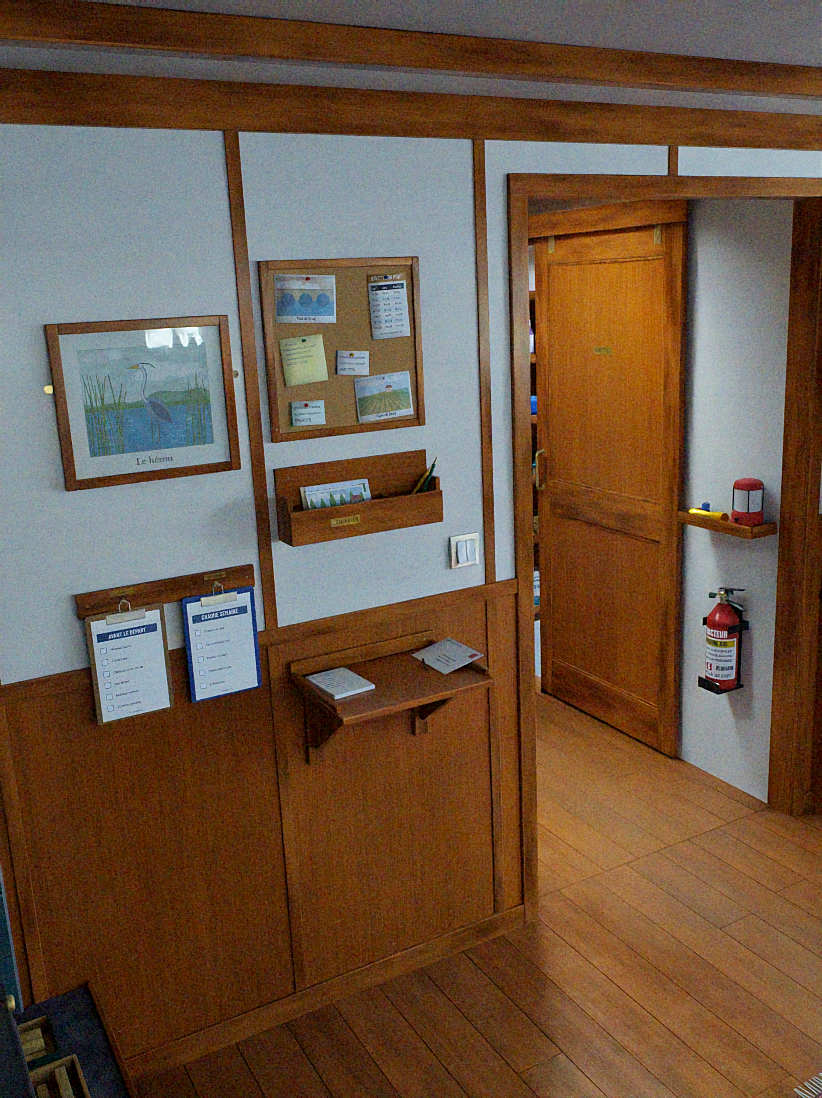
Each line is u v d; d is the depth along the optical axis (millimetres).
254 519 2335
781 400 3273
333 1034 2580
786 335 3216
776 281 3217
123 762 2291
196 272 2163
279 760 2481
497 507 2663
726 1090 2347
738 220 3311
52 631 2158
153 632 2238
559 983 2729
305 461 2370
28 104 1928
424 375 2482
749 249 3290
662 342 3650
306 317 2290
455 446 2564
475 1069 2444
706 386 3547
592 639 4293
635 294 3739
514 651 2782
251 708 2423
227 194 2164
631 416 3862
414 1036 2560
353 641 2526
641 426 3822
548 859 3317
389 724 2626
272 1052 2528
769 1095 2327
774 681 3481
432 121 2343
